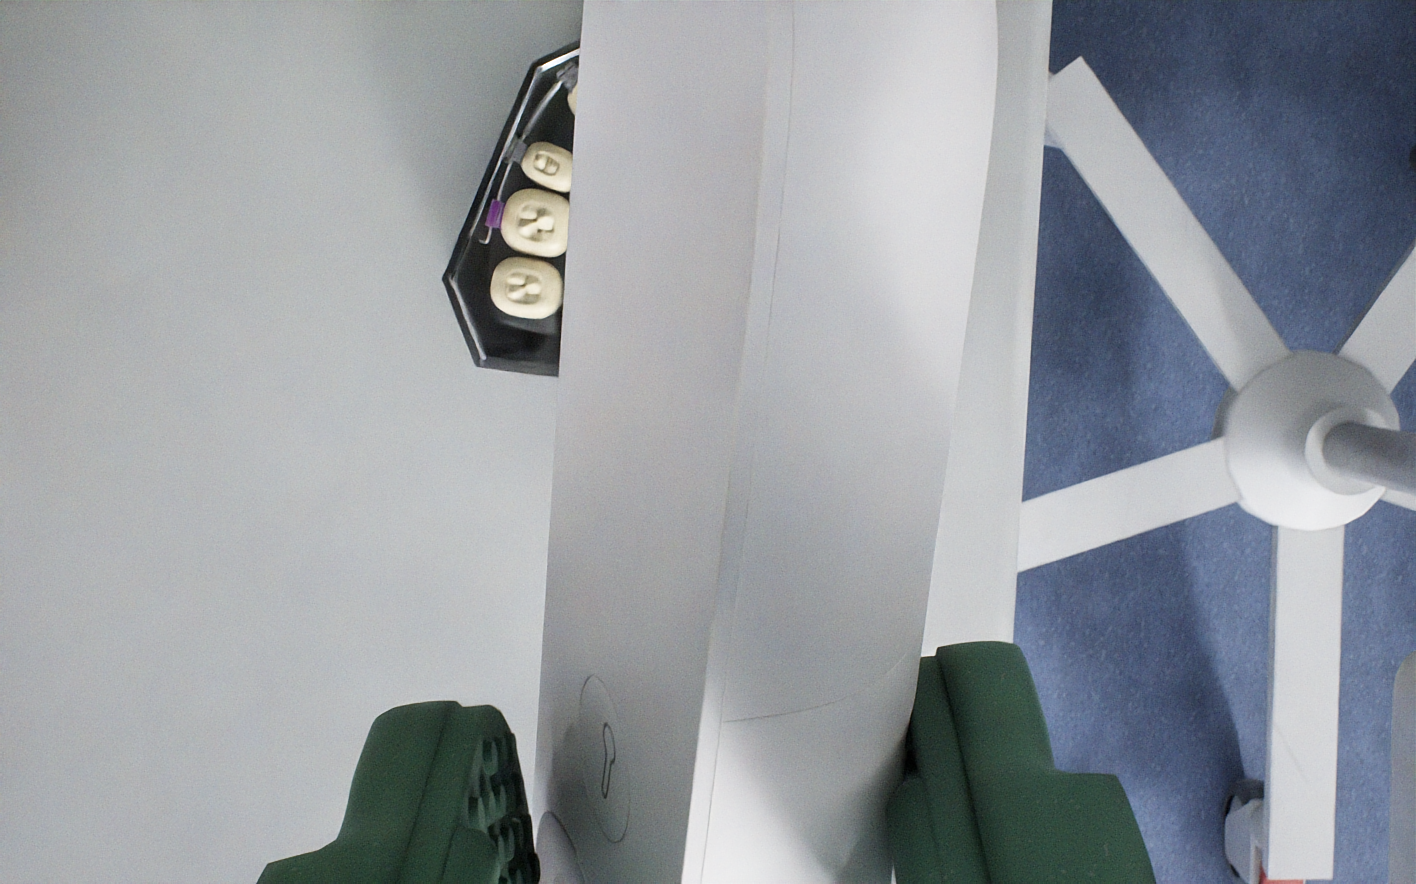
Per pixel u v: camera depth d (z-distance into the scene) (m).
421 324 0.299
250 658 0.303
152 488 0.301
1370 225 1.193
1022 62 0.296
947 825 0.124
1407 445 0.900
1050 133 1.086
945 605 0.303
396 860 0.128
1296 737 1.085
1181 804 1.222
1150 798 1.222
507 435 0.300
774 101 0.101
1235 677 1.215
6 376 0.299
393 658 0.303
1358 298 1.197
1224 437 1.068
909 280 0.110
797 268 0.106
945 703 0.139
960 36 0.106
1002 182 0.297
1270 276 1.196
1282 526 1.072
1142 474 1.071
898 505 0.120
